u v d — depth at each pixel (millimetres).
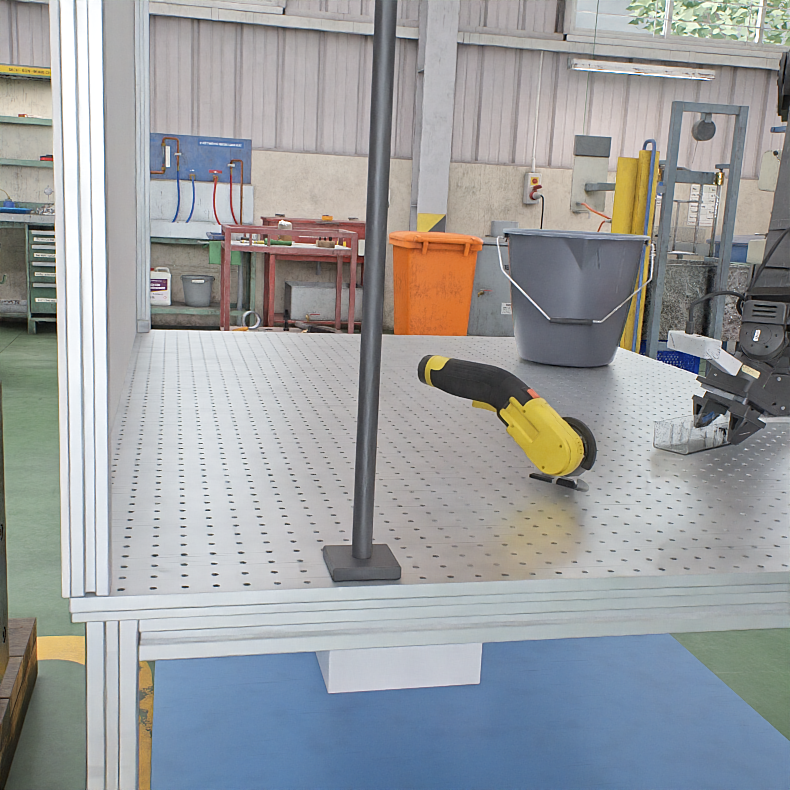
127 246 1777
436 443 1346
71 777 1852
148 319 2255
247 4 7649
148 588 809
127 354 1786
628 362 2166
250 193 7931
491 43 8078
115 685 827
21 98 7431
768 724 1710
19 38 7517
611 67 7923
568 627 901
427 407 1580
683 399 1763
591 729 1660
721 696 1799
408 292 5772
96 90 712
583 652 1945
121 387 1574
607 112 8633
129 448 1239
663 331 5885
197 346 2077
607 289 1992
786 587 932
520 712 1702
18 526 3174
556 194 8514
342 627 862
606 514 1070
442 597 856
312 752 1547
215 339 2189
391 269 8334
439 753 1563
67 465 762
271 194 7992
